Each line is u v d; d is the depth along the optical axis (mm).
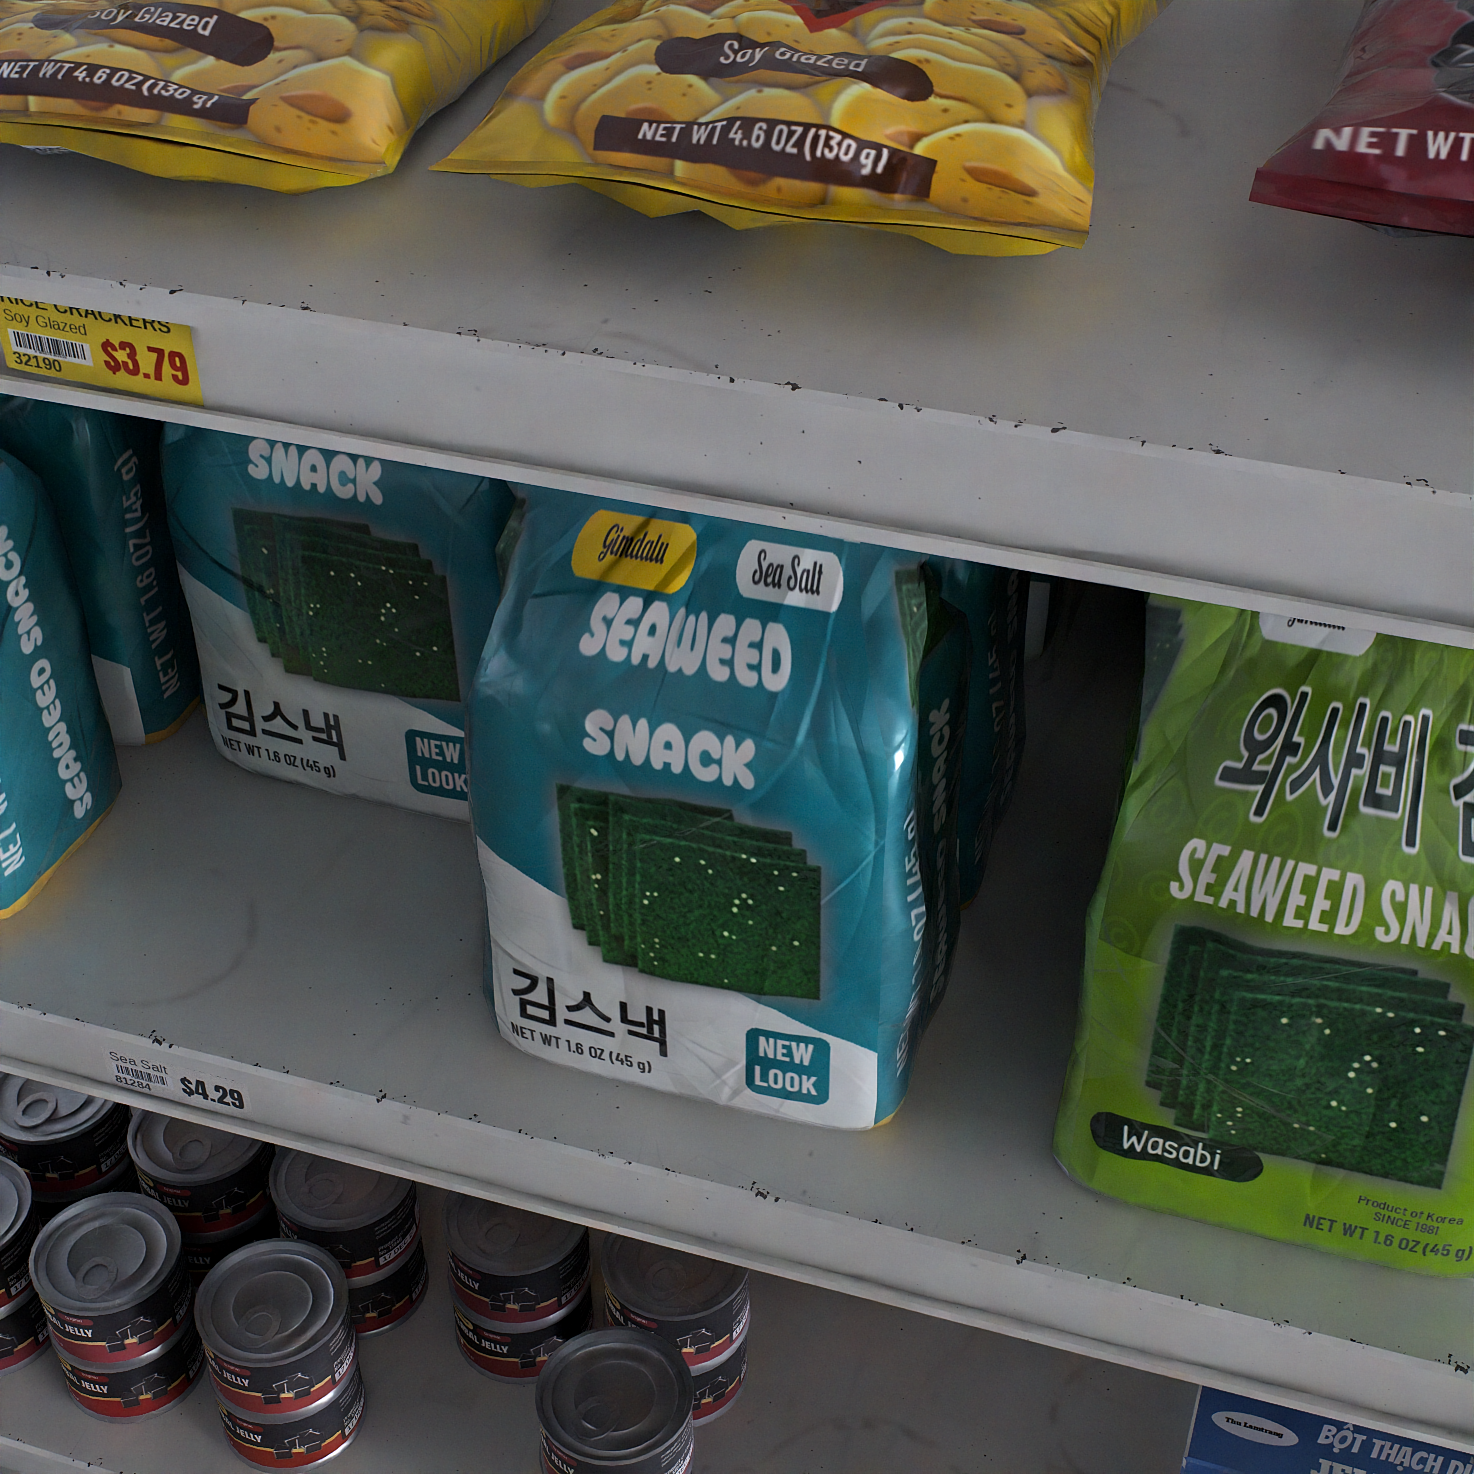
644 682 629
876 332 514
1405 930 586
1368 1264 676
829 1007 674
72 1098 1029
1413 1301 665
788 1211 696
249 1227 1020
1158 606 601
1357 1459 842
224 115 543
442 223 560
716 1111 726
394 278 536
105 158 558
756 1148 713
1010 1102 729
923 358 504
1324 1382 675
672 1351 913
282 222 561
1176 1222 689
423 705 796
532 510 644
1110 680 912
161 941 790
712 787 629
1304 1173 652
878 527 508
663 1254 957
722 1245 727
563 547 640
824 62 521
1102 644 932
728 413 508
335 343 524
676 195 522
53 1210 1037
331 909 803
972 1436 976
